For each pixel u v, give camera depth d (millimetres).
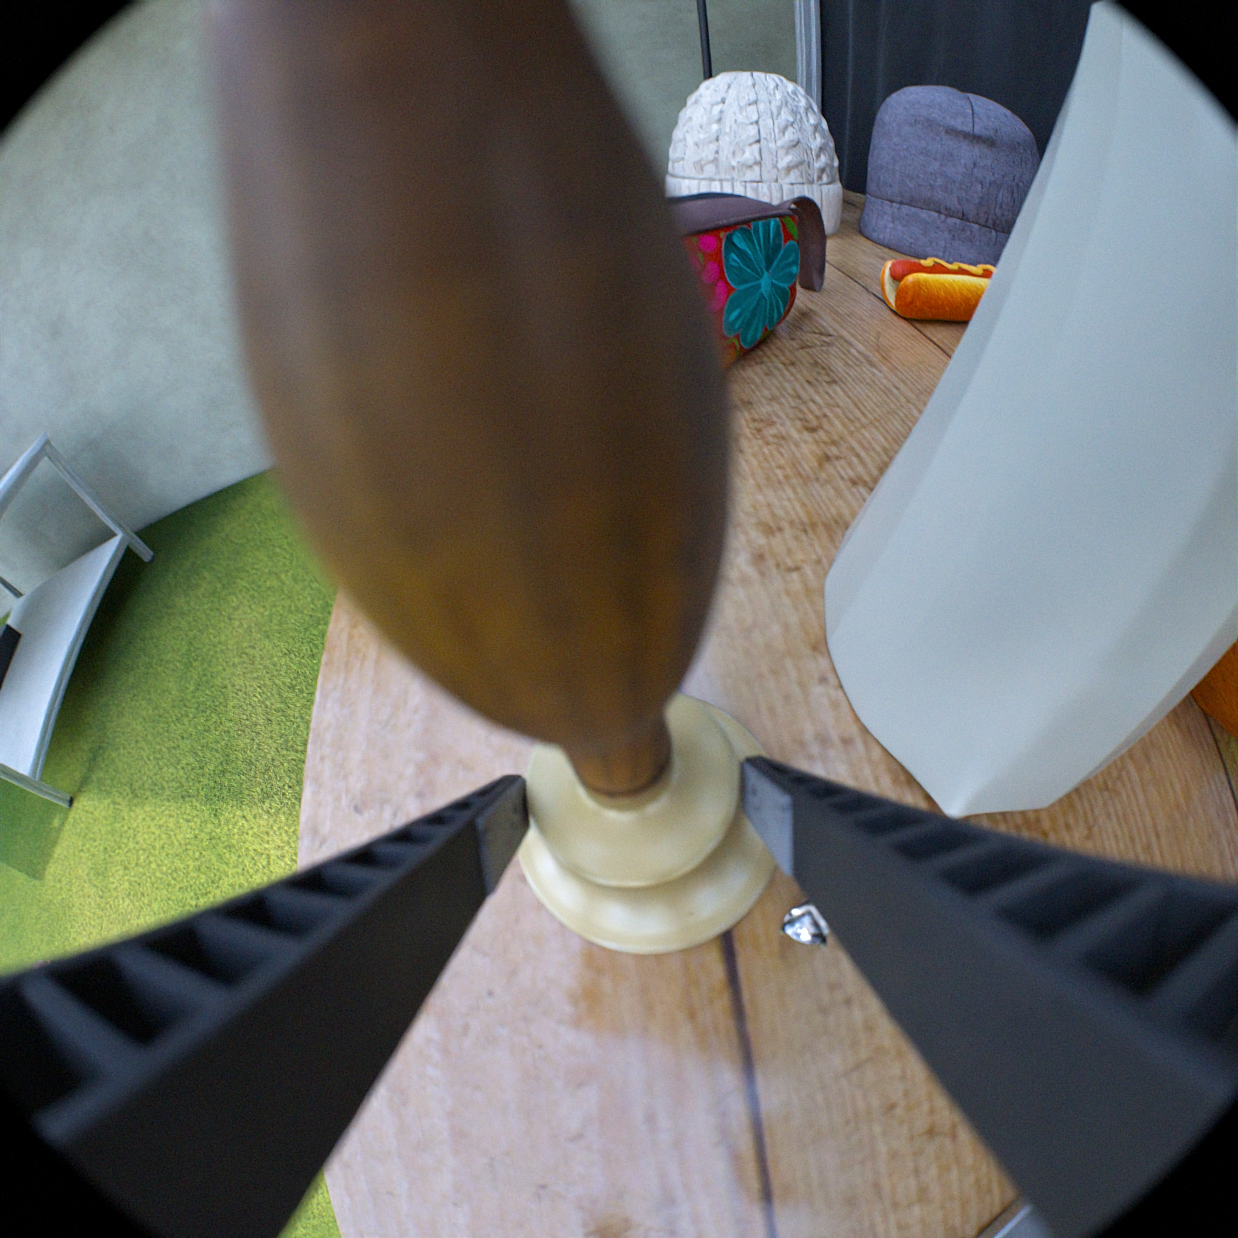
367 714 166
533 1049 100
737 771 92
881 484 135
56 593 1342
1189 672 57
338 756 158
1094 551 60
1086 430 55
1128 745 86
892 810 51
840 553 160
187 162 662
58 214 493
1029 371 63
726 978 108
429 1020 106
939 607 101
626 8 637
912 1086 78
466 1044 101
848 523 189
